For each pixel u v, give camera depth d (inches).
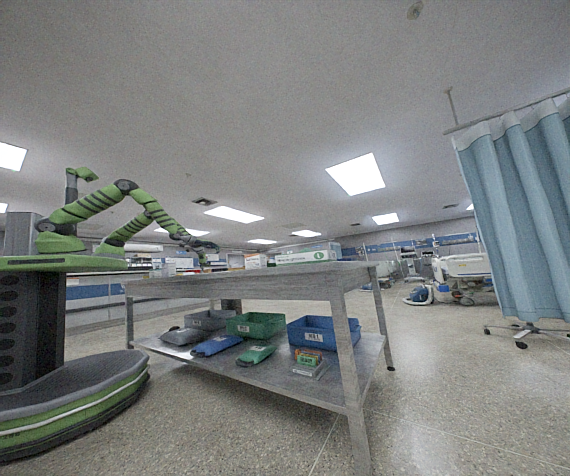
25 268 33.12
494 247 54.49
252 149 81.93
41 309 39.17
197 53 45.30
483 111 70.22
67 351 77.42
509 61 52.70
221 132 70.87
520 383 38.19
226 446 29.06
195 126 67.14
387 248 275.80
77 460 28.59
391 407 34.41
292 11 39.20
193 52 45.04
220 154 83.69
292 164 95.87
